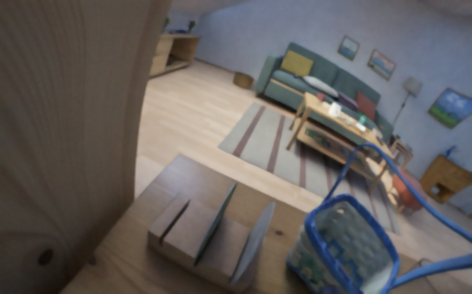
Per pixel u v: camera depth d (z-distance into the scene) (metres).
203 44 3.289
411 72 2.577
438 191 3.102
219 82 2.783
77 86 0.157
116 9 0.151
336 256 0.375
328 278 0.255
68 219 0.215
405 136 3.189
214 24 3.056
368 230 0.333
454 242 1.969
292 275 0.335
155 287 0.241
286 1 2.590
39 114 0.131
